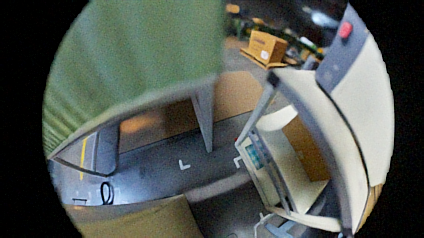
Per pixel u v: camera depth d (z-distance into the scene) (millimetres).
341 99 168
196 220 582
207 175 803
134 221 128
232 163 870
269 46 1491
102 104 141
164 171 783
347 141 139
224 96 1290
